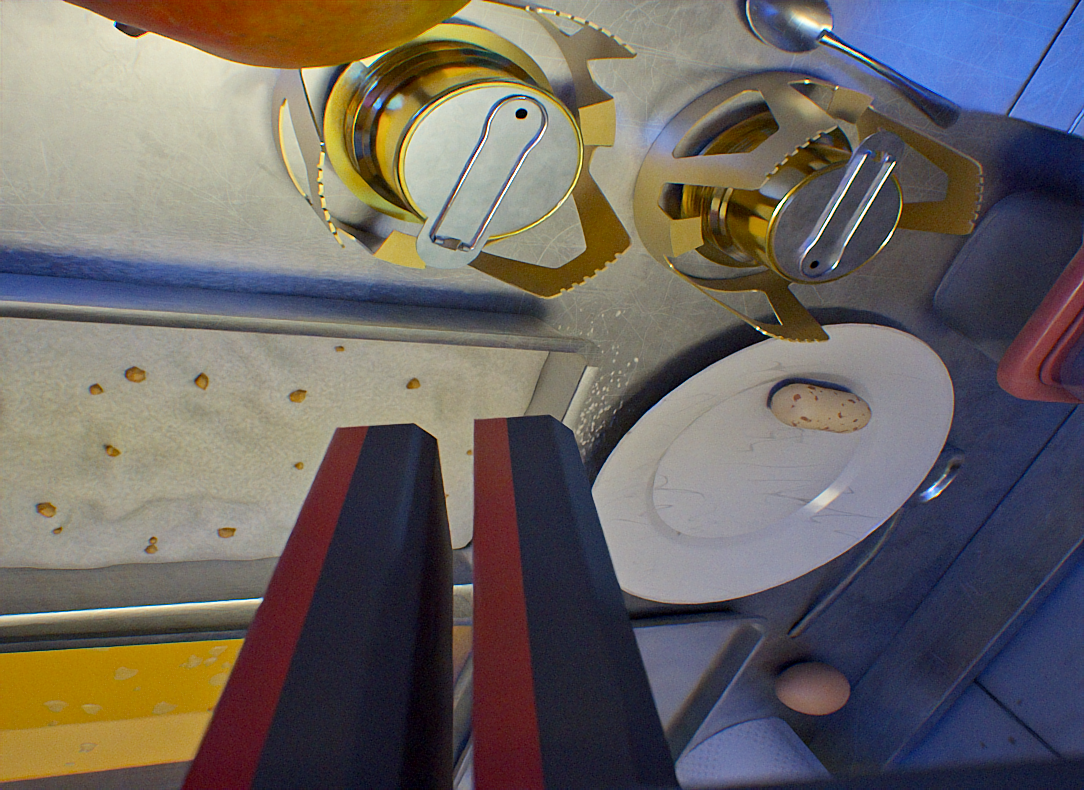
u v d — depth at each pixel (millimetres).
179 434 350
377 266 361
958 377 545
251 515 390
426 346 369
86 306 284
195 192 319
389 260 329
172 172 312
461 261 308
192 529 383
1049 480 624
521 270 334
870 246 373
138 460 355
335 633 54
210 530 384
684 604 587
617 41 268
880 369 492
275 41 212
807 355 463
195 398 350
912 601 697
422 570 64
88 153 299
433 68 292
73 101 288
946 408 525
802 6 356
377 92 296
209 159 314
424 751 56
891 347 477
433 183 287
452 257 306
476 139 283
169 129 303
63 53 279
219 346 340
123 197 311
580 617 54
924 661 697
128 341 323
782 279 427
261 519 392
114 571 378
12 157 292
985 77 414
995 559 653
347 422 379
